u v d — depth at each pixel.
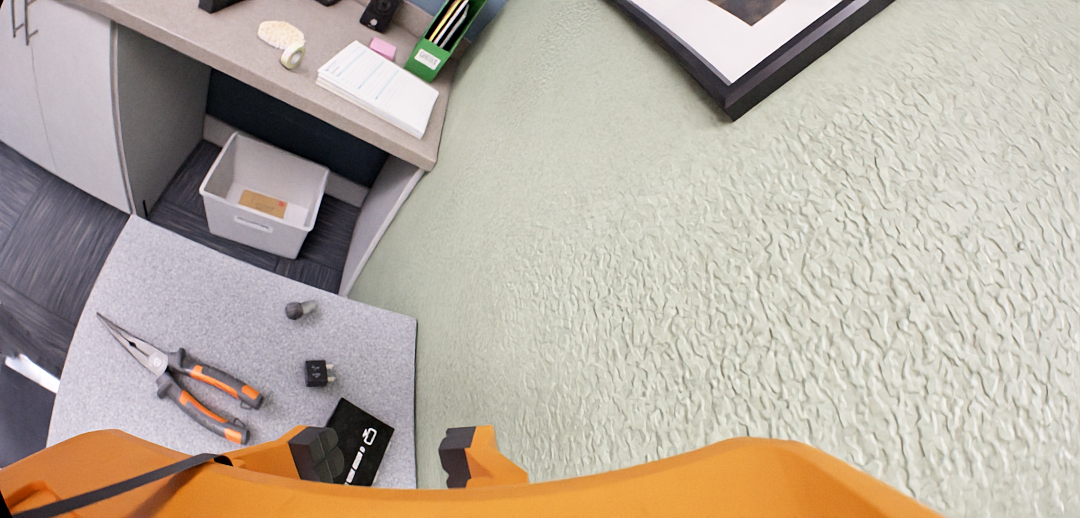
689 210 0.225
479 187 0.497
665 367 0.199
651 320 0.218
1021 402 0.050
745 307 0.175
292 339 0.339
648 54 0.315
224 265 0.304
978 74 0.088
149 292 0.208
